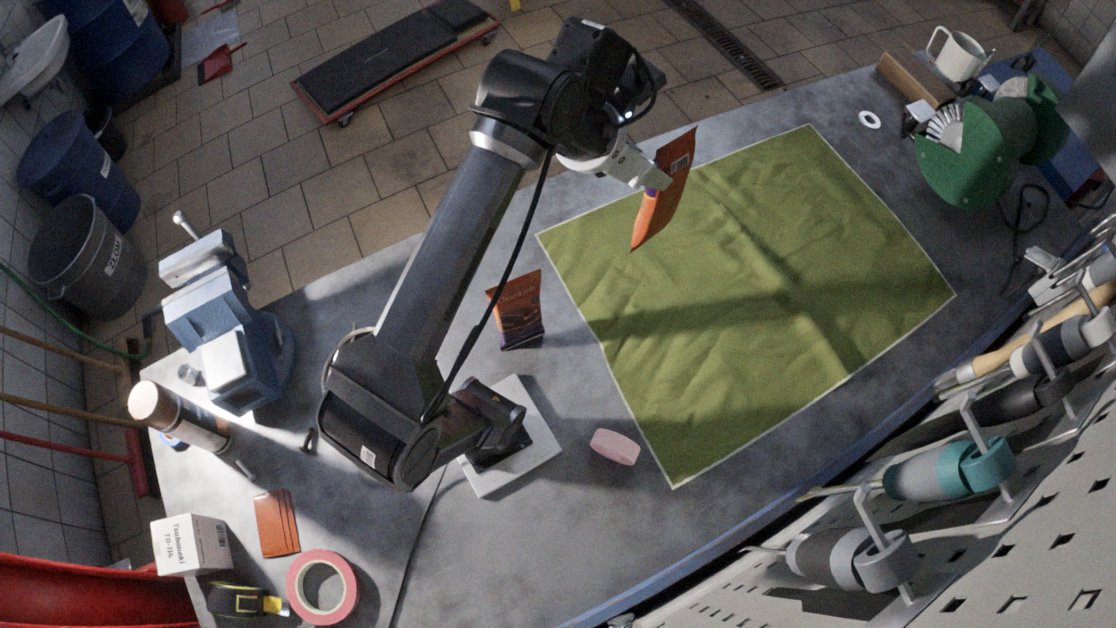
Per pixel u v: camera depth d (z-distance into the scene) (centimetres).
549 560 72.5
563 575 71.5
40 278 155.7
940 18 278.2
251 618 67.2
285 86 240.9
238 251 198.9
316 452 79.0
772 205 97.9
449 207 36.5
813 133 106.6
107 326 184.9
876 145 105.9
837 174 101.6
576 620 64.8
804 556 25.9
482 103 35.9
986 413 28.7
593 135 44.1
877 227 96.1
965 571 18.4
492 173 36.0
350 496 76.2
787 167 102.1
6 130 151.4
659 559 72.2
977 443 22.5
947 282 91.0
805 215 97.0
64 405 155.0
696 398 82.4
